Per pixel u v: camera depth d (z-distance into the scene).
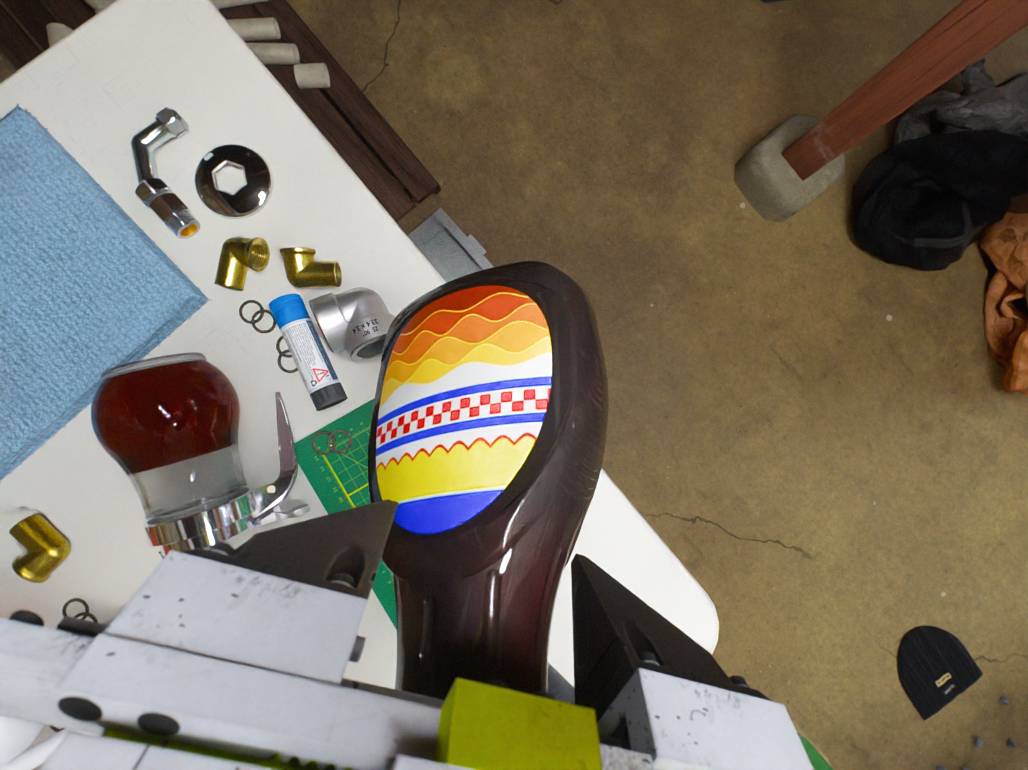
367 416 0.433
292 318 0.408
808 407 1.418
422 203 1.350
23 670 0.093
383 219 0.441
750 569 1.394
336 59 1.342
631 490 1.374
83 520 0.416
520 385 0.187
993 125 1.216
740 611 1.389
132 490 0.420
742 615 1.389
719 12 1.426
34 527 0.397
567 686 0.441
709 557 1.386
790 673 1.396
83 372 0.400
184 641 0.094
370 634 0.431
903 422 1.438
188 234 0.423
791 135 1.307
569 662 0.444
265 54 1.204
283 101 0.437
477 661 0.157
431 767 0.081
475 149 1.365
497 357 0.195
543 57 1.385
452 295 0.218
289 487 0.414
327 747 0.088
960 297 1.461
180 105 0.430
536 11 1.386
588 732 0.096
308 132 0.438
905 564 1.428
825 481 1.417
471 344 0.202
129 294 0.404
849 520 1.419
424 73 1.359
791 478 1.409
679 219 1.403
